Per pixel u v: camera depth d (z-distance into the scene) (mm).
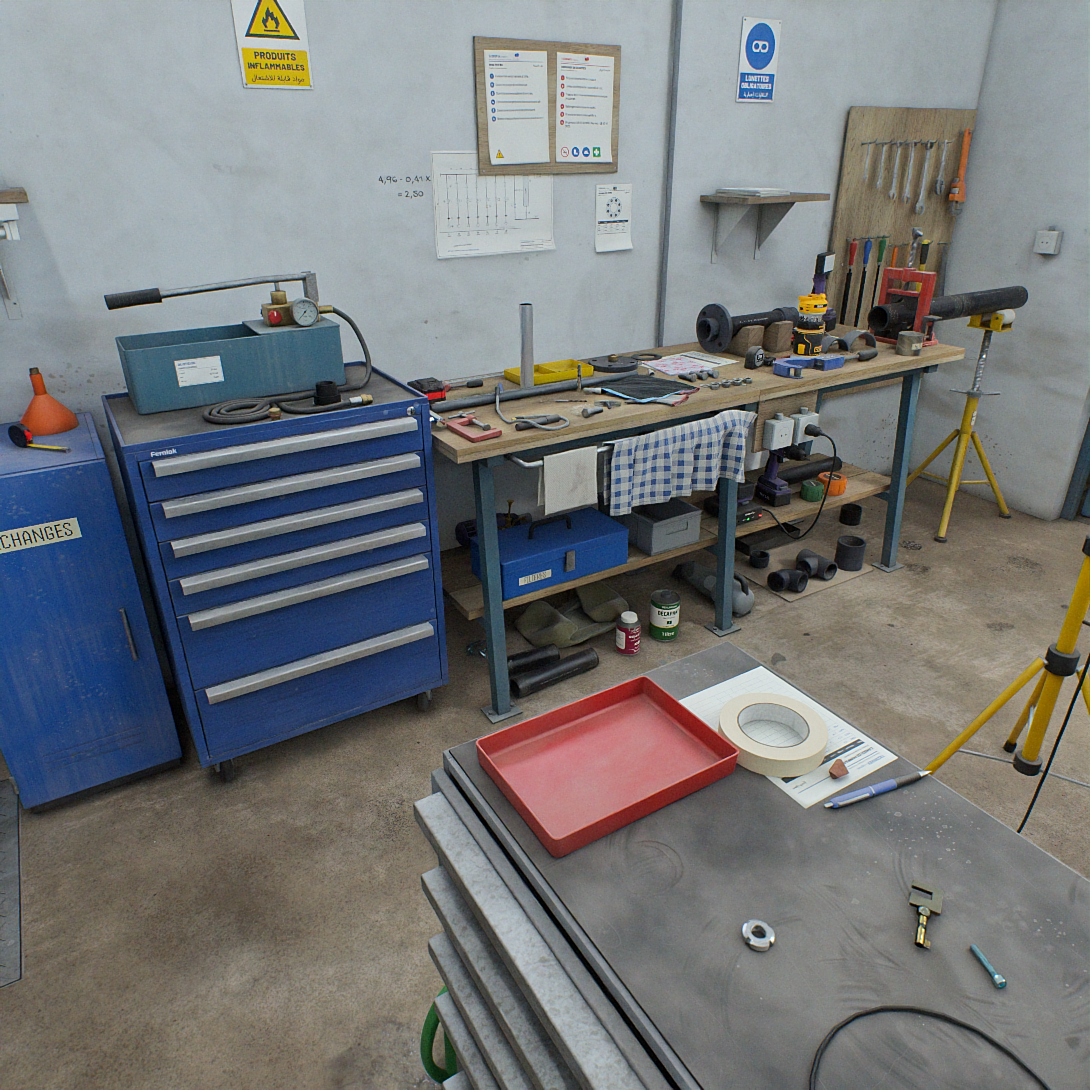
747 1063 597
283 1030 1517
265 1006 1561
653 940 691
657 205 2771
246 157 2072
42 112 1827
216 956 1659
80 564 1813
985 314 3214
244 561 1846
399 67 2181
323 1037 1504
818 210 3166
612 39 2465
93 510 1785
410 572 2051
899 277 2874
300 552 1901
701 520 2809
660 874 755
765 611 2884
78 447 1835
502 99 2345
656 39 2540
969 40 3248
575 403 2259
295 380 2001
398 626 2136
